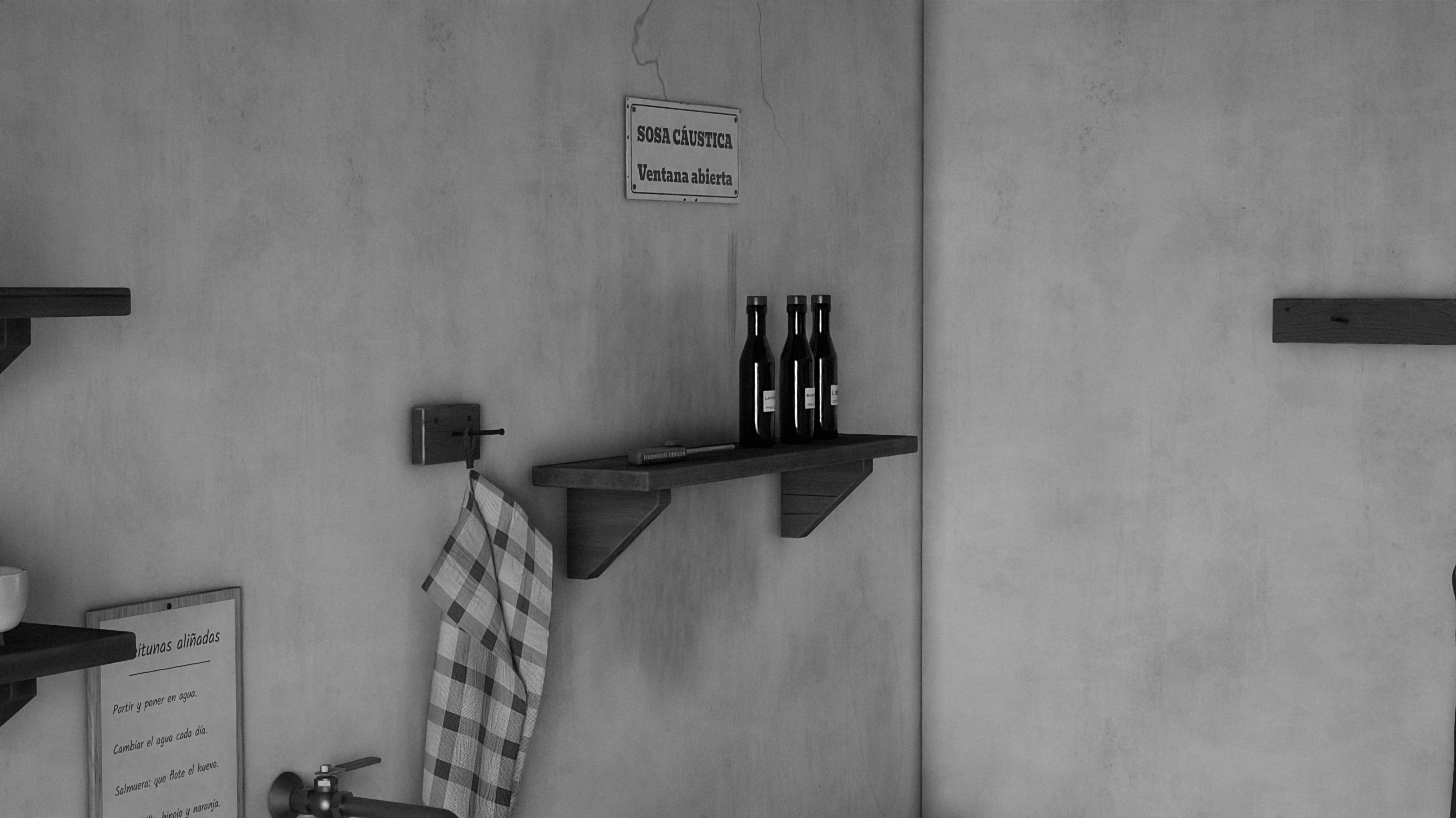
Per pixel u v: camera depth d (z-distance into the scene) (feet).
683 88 11.999
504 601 10.400
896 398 14.080
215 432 9.191
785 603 13.020
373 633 10.025
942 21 14.194
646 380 11.776
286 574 9.555
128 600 8.819
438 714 10.233
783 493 12.892
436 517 10.372
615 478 10.726
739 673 12.618
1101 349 13.824
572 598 11.279
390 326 10.079
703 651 12.304
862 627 13.790
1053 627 14.038
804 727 13.233
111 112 8.689
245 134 9.298
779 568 12.955
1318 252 13.216
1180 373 13.611
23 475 8.373
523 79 10.843
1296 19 13.211
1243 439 13.459
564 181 11.137
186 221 9.032
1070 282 13.892
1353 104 13.088
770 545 12.865
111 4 8.678
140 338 8.841
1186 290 13.572
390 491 10.101
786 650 13.041
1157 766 13.779
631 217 11.623
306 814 9.492
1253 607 13.477
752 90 12.575
